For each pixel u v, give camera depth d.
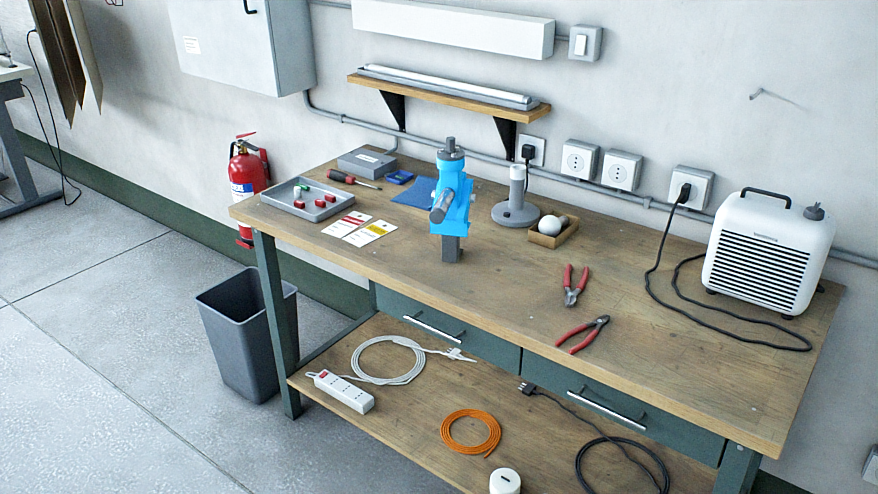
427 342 2.355
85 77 3.412
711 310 1.419
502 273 1.559
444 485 2.057
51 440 2.245
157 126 3.158
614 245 1.663
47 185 4.043
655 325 1.377
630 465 1.865
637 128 1.647
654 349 1.310
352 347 2.338
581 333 1.358
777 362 1.270
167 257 3.279
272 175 2.730
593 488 1.799
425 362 2.262
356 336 2.392
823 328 1.359
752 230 1.337
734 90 1.467
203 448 2.203
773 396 1.191
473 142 1.992
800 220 1.303
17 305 2.940
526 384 2.144
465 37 1.762
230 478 2.098
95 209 3.750
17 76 3.455
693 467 1.855
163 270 3.174
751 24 1.390
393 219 1.802
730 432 1.141
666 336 1.345
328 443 2.213
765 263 1.347
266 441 2.225
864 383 1.562
